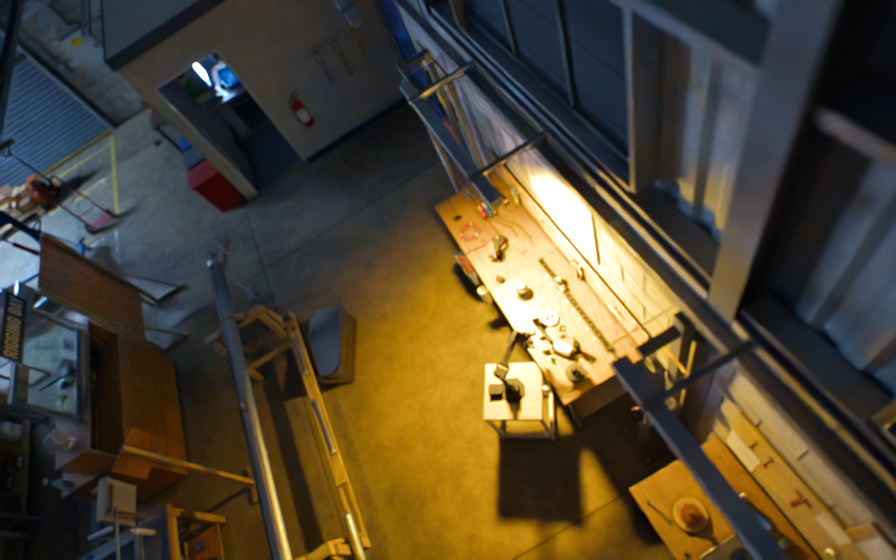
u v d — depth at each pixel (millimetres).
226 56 6148
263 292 6692
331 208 7047
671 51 1941
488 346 5243
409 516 4676
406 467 4909
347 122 7469
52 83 9311
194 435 5932
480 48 3571
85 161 10084
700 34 1506
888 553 2107
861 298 1770
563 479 4398
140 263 7877
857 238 1595
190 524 5383
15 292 8317
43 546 5875
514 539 4297
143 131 9896
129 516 4836
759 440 2727
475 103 4468
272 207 7479
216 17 5811
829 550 2608
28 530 6062
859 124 1204
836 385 1959
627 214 2704
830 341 2072
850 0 1159
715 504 2000
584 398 4434
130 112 10281
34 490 6336
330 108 7198
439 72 5032
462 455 4787
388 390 5379
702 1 1569
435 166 6773
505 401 4140
